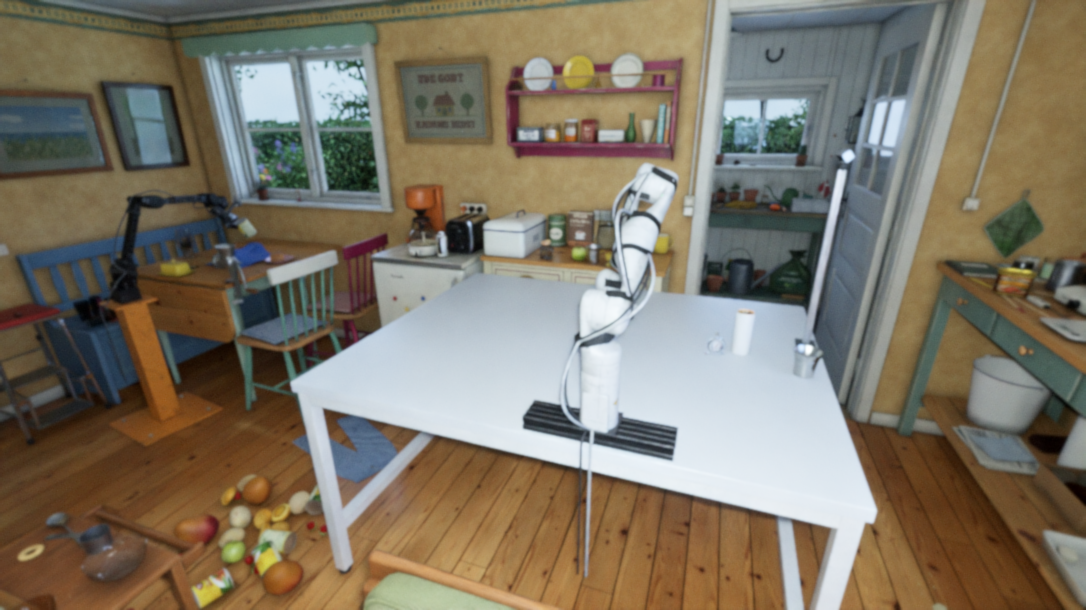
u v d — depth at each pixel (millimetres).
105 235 3059
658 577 1736
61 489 2188
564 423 1190
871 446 2418
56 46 2738
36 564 1198
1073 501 1639
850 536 1020
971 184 2115
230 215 3038
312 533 1937
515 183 2817
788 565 1519
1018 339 1641
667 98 2397
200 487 2189
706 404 1339
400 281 2614
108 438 2540
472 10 2565
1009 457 1937
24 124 2635
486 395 1393
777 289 3921
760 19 3198
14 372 2730
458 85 2706
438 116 2818
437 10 2626
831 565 1059
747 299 4300
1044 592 1671
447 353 1649
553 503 2076
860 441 2456
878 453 2367
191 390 2989
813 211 3529
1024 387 1999
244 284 2558
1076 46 1865
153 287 2690
